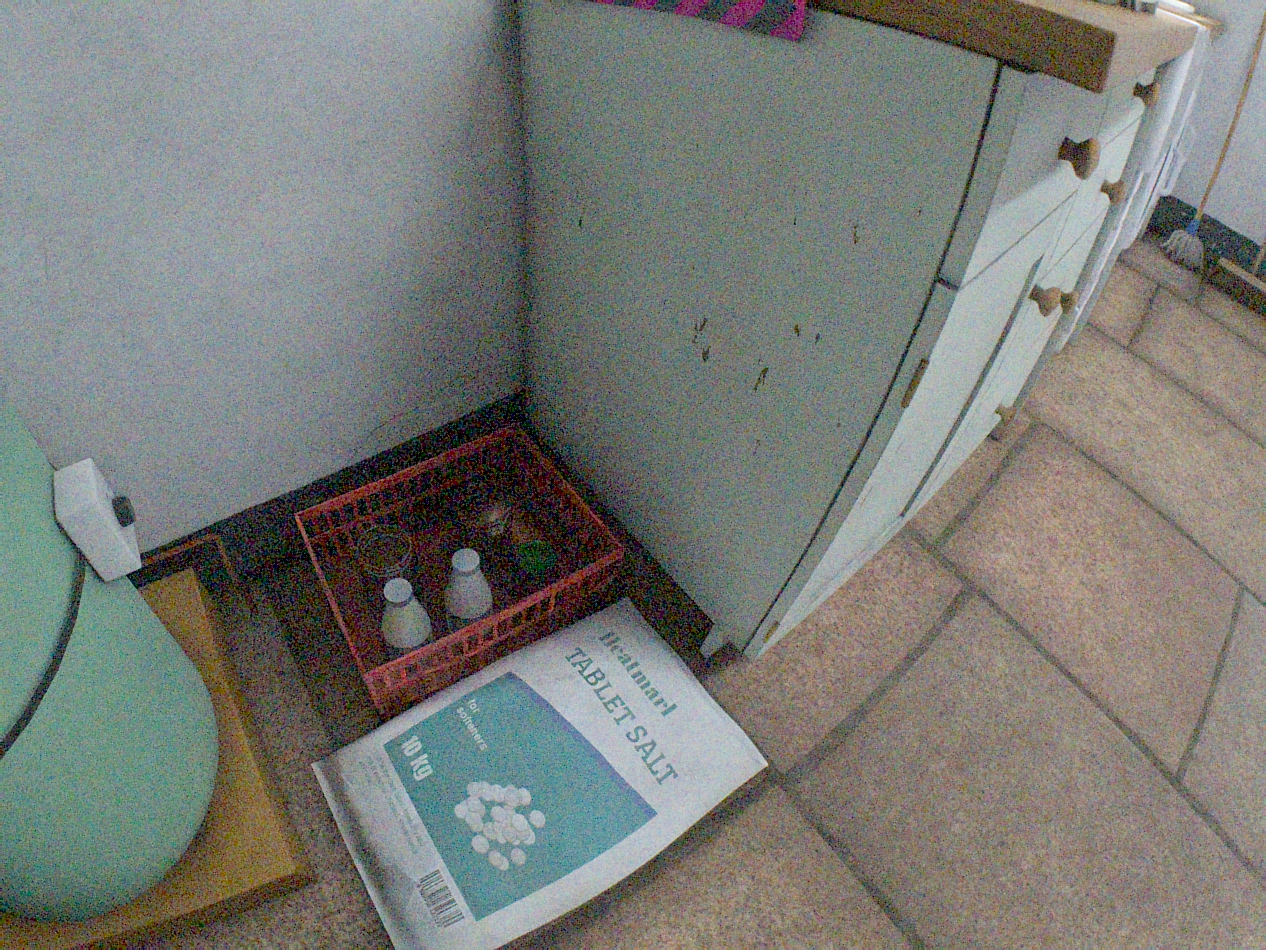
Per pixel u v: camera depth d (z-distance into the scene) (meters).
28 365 0.704
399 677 0.903
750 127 0.495
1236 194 1.157
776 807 0.655
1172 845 0.370
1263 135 0.982
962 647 0.743
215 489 0.936
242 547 1.030
